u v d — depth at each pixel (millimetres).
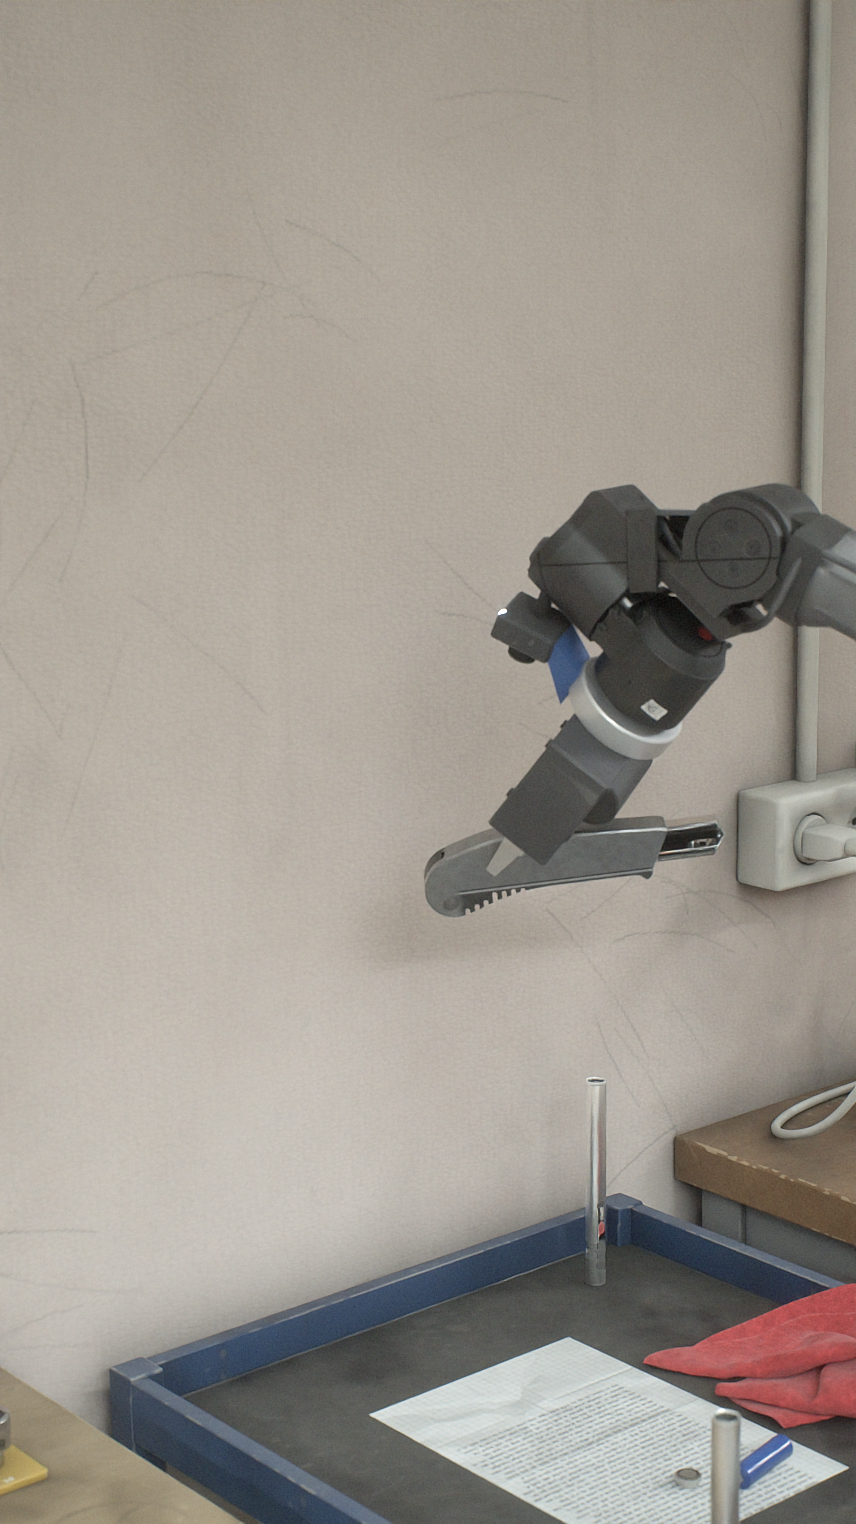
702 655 1319
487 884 1444
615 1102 1781
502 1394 1511
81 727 1437
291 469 1510
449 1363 1556
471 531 1613
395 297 1544
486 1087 1694
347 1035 1605
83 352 1402
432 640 1604
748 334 1758
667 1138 1823
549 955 1716
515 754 1667
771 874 1802
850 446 1847
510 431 1623
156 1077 1508
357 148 1508
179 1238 1538
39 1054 1450
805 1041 1912
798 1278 1624
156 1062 1507
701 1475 1396
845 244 1812
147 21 1398
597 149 1638
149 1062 1503
